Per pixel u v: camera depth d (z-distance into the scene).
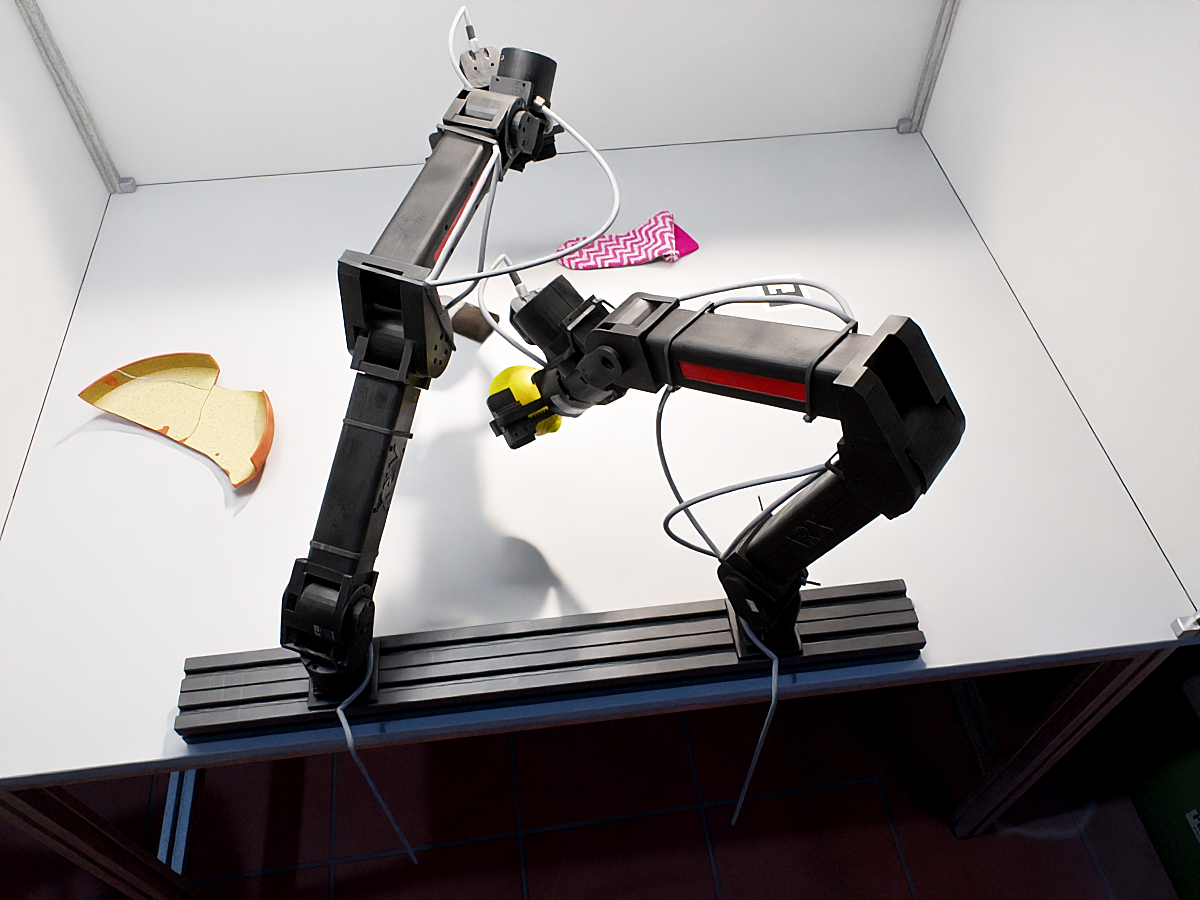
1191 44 0.985
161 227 1.489
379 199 1.530
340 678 0.919
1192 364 1.030
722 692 1.004
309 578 0.884
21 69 1.292
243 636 1.048
